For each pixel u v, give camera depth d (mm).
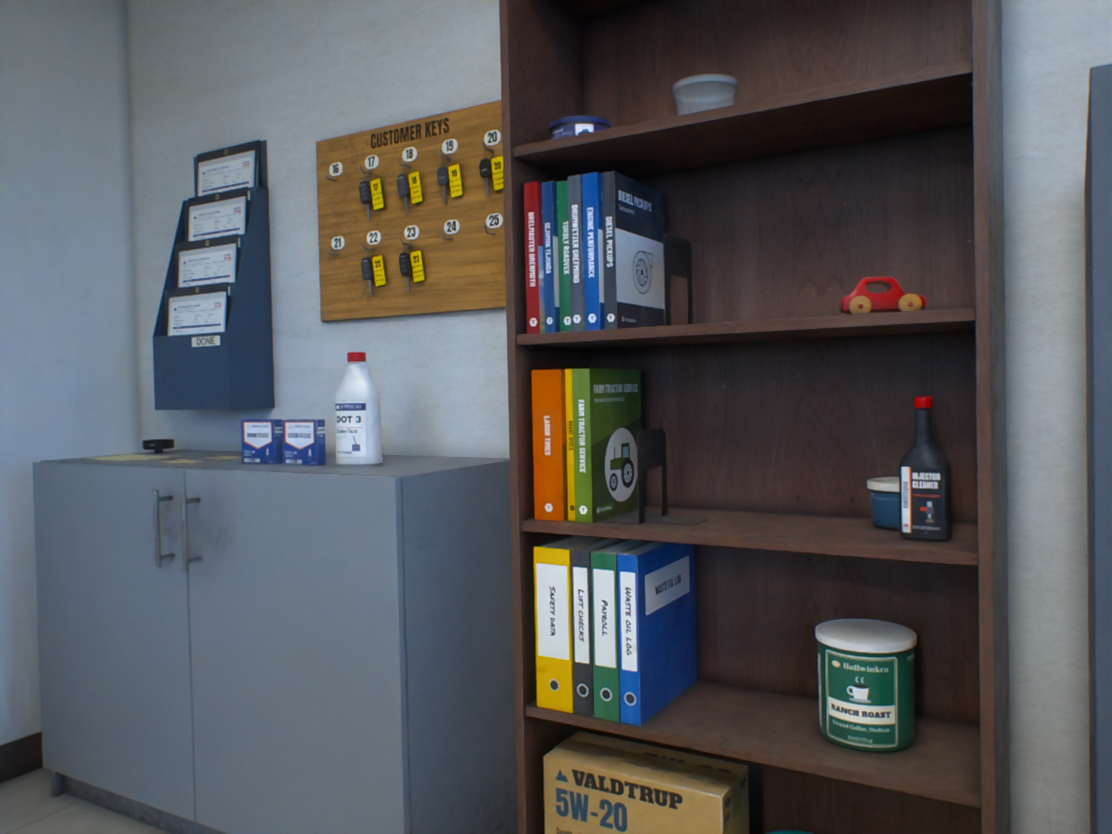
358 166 2153
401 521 1603
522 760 1609
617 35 1779
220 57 2426
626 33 1769
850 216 1557
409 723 1616
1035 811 1457
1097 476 863
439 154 2025
